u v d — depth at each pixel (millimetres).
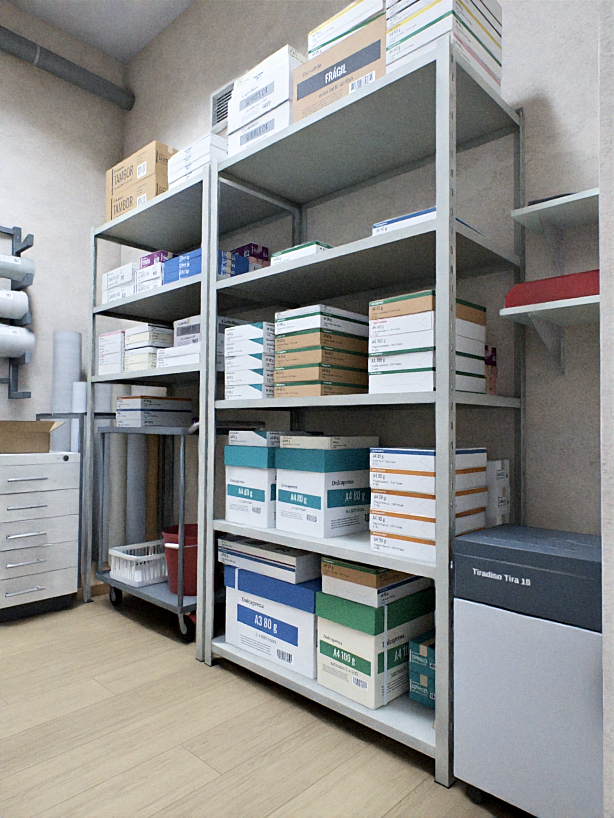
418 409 1985
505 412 1771
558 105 1682
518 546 1236
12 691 1802
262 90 1954
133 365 2518
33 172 3185
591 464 1590
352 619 1598
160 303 2640
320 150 1949
